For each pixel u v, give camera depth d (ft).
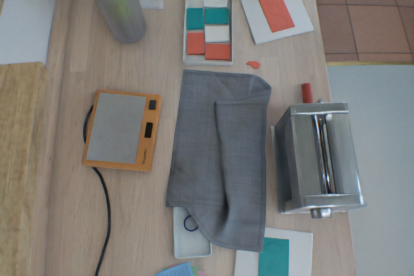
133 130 2.342
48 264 2.156
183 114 2.451
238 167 2.280
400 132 5.487
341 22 6.122
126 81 2.538
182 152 2.360
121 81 2.539
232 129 2.332
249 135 2.320
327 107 1.986
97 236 2.207
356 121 5.549
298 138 1.950
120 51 2.615
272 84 2.520
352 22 6.122
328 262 2.147
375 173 5.290
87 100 2.495
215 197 2.217
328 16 6.161
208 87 2.512
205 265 2.149
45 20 2.381
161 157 2.361
